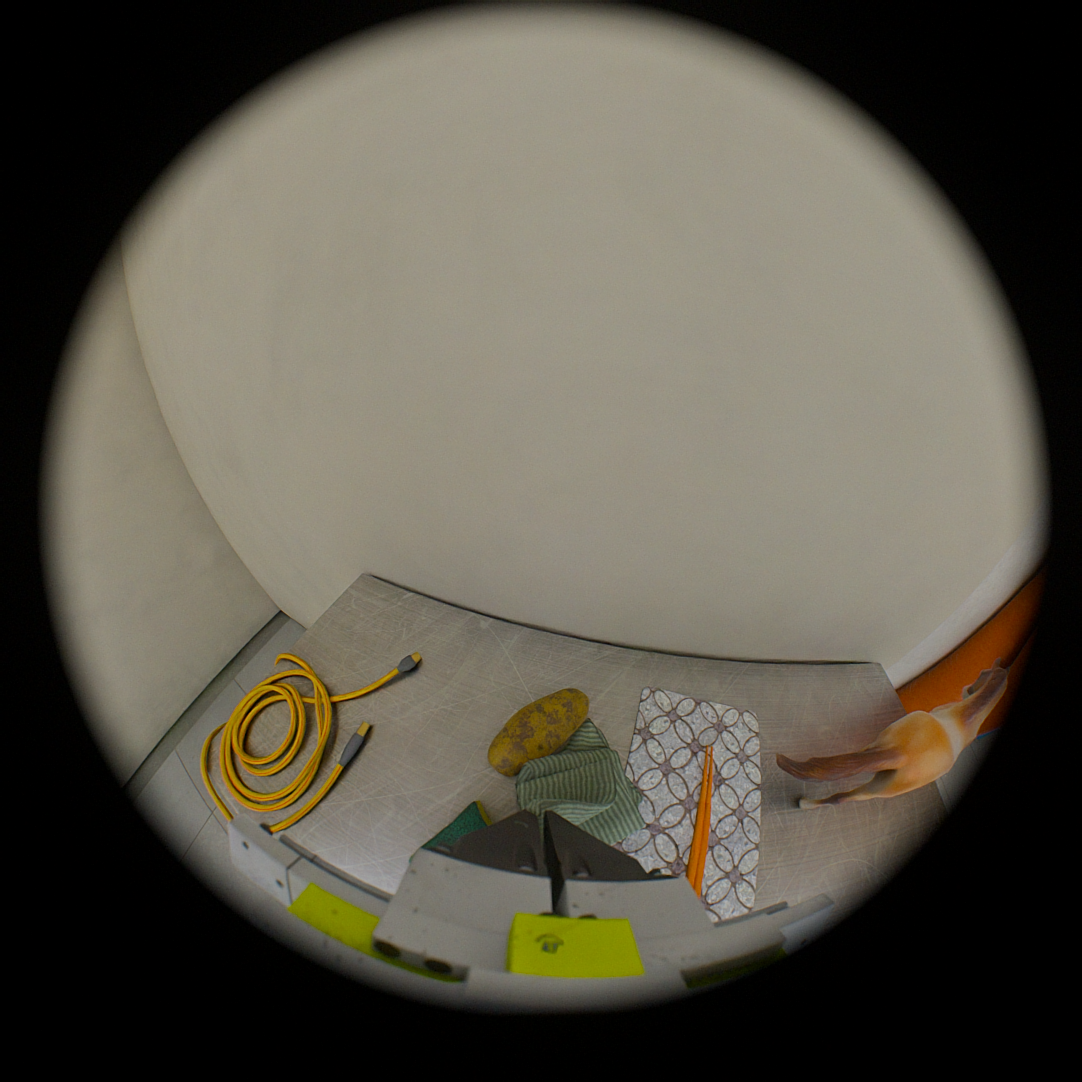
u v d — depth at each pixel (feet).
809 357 0.330
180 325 0.646
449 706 0.676
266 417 0.793
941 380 0.216
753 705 0.632
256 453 0.959
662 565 0.669
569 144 0.245
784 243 0.247
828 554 0.507
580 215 0.319
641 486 0.568
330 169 0.286
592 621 0.875
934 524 0.345
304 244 0.403
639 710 0.671
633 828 0.368
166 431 1.458
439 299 0.451
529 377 0.504
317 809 0.348
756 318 0.333
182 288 0.514
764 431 0.428
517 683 0.759
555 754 0.576
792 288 0.282
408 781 0.476
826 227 0.200
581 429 0.537
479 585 0.928
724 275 0.313
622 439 0.525
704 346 0.388
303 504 1.033
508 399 0.540
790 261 0.259
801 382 0.358
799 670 0.698
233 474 1.206
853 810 0.260
